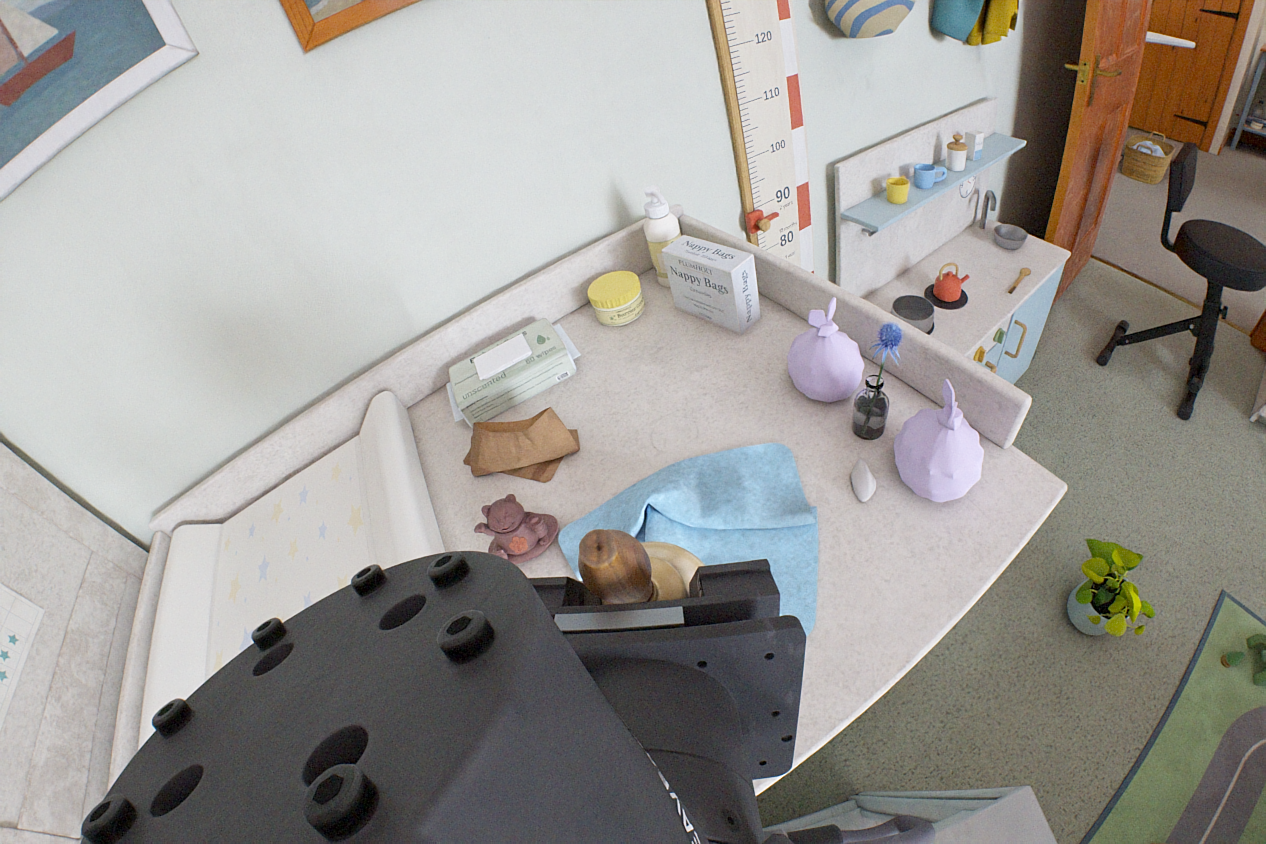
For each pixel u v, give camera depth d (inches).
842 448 18.34
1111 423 47.76
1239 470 36.44
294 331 23.39
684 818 2.04
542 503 20.38
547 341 25.64
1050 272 41.39
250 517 23.44
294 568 19.93
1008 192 54.80
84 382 17.73
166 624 17.33
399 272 24.97
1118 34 35.58
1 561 12.91
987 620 39.11
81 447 18.85
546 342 25.60
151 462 21.77
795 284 23.09
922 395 18.92
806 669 13.11
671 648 4.99
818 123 33.40
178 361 20.44
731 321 24.36
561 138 25.44
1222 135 78.25
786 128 31.65
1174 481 39.64
